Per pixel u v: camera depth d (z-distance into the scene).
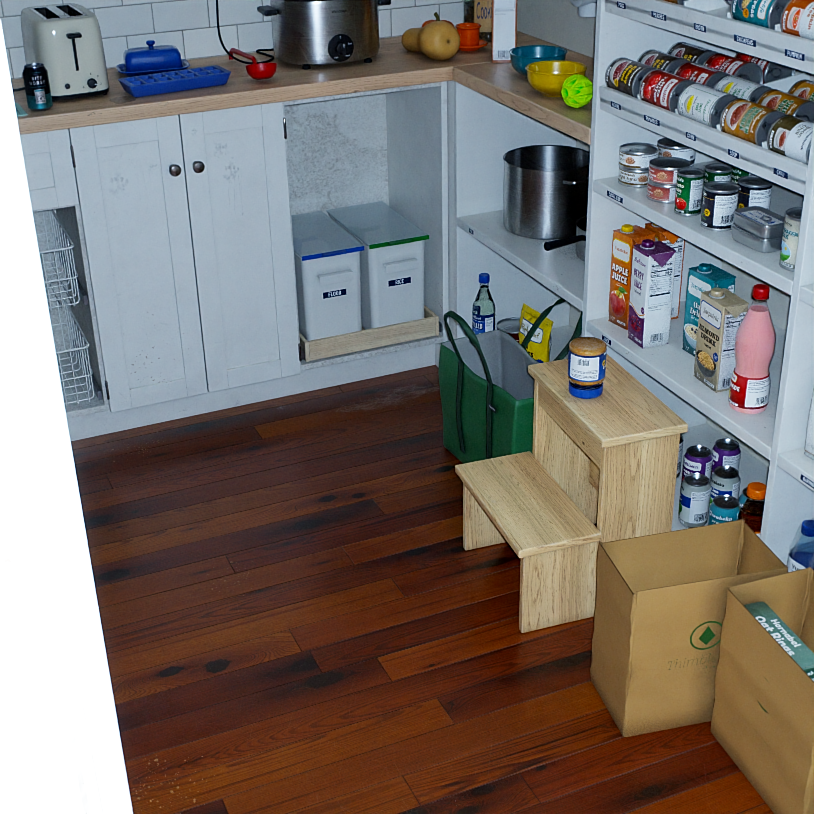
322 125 3.703
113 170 3.099
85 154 3.047
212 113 3.130
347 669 2.558
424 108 3.502
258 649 2.622
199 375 3.422
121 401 3.361
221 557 2.926
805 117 2.286
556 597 2.634
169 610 2.748
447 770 2.298
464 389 3.154
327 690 2.502
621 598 2.270
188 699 2.487
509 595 2.770
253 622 2.704
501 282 3.653
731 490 2.785
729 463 2.896
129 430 3.489
